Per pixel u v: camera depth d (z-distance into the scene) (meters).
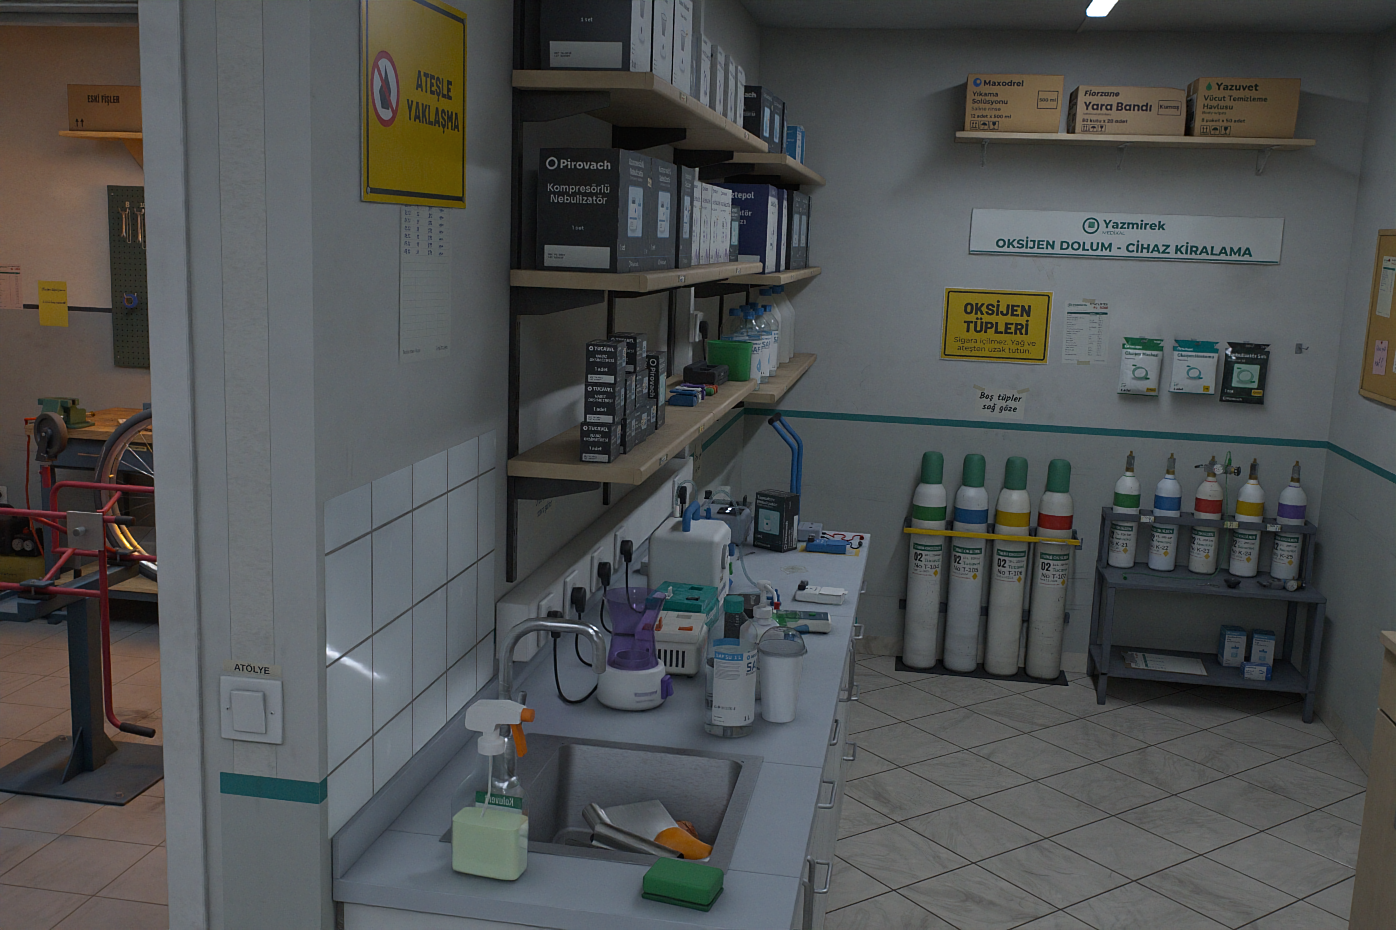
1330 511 5.258
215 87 1.614
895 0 4.757
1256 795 4.454
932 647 5.618
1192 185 5.284
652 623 2.713
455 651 2.239
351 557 1.796
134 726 4.004
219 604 1.728
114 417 5.948
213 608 1.730
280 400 1.666
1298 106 5.170
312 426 1.664
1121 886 3.784
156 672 5.263
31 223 6.191
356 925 1.816
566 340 2.812
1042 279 5.442
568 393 2.856
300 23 1.583
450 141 2.051
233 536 1.708
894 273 5.542
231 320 1.660
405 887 1.784
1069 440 5.528
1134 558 5.448
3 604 4.285
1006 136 5.091
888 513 5.710
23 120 6.114
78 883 3.585
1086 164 5.340
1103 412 5.486
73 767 4.222
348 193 1.716
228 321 1.661
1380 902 3.120
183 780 1.765
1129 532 5.398
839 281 5.587
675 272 2.580
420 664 2.080
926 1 4.754
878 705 5.187
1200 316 5.359
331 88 1.649
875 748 4.745
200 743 1.754
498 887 1.793
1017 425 5.555
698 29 3.853
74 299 6.216
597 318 3.066
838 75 5.452
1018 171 5.390
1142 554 5.551
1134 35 5.231
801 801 2.103
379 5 1.761
